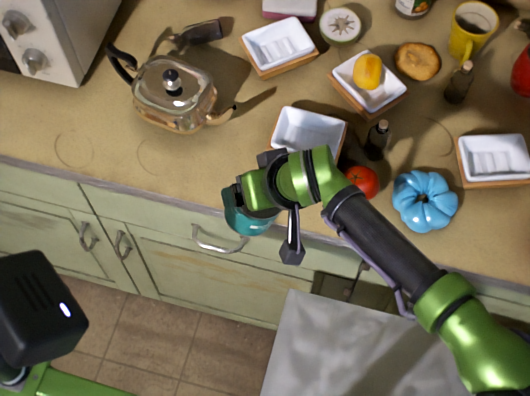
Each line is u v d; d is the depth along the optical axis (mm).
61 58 1138
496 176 1110
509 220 1129
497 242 1110
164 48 1281
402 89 1188
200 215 1198
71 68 1168
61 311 551
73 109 1216
